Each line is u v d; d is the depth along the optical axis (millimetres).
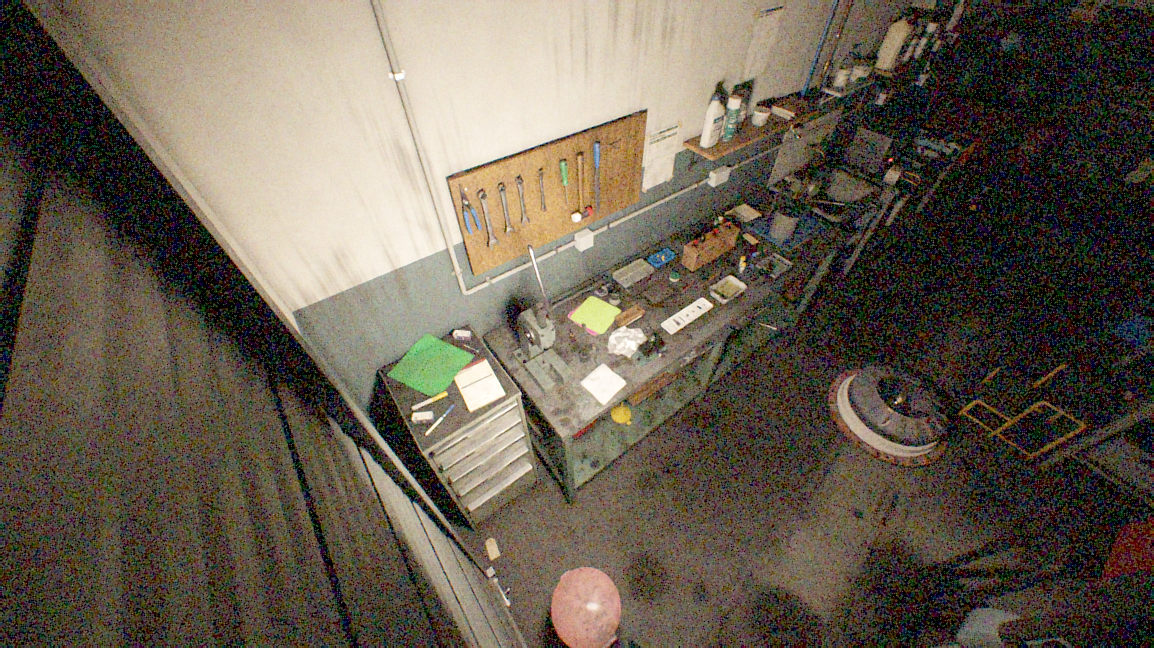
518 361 1934
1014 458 2566
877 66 2776
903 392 2672
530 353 1872
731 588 2109
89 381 289
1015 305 3438
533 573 2151
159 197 537
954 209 4366
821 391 2883
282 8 970
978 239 4027
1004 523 2316
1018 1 3810
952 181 4129
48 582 195
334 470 706
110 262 408
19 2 368
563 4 1360
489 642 1192
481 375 1739
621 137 1807
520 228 1758
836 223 2783
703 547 2233
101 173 493
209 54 941
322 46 1053
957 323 3304
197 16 898
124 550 252
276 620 356
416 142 1313
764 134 2197
